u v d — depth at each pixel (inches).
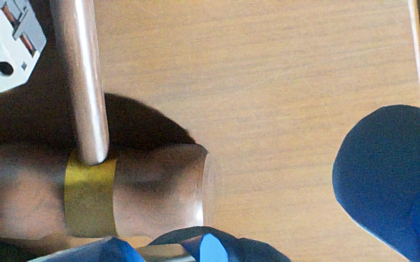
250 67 17.72
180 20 17.35
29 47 16.50
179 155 17.83
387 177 5.75
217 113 18.37
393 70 17.38
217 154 18.91
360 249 19.81
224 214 19.73
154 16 17.37
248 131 18.51
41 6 17.15
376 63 17.35
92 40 16.77
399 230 5.68
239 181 19.21
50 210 18.02
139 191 17.73
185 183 17.51
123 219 17.86
